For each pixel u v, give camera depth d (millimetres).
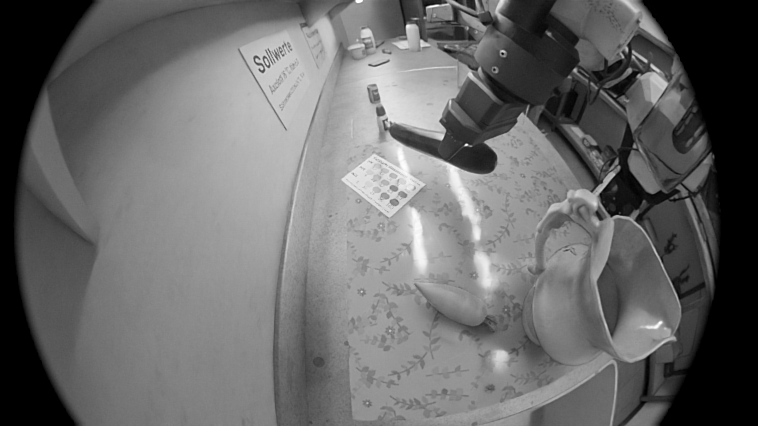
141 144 85
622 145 197
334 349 263
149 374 58
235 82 200
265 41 253
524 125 394
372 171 416
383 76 701
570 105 1182
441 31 4848
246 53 207
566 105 1202
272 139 301
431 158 400
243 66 211
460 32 2959
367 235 346
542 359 172
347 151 475
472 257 282
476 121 168
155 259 99
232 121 204
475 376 196
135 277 77
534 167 327
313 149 446
